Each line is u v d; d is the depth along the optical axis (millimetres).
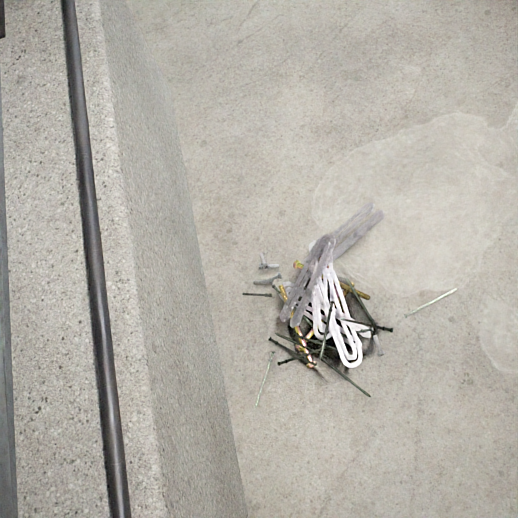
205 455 753
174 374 713
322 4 1243
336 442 922
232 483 852
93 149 730
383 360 955
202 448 747
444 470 881
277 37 1232
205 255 1079
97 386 617
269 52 1222
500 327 942
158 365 662
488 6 1168
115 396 585
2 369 495
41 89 780
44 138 749
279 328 1005
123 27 938
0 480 453
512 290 960
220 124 1178
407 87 1133
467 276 981
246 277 1049
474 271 982
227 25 1268
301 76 1186
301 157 1118
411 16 1192
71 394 619
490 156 1051
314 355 977
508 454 874
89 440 598
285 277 1036
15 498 586
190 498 649
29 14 835
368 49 1181
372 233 1038
